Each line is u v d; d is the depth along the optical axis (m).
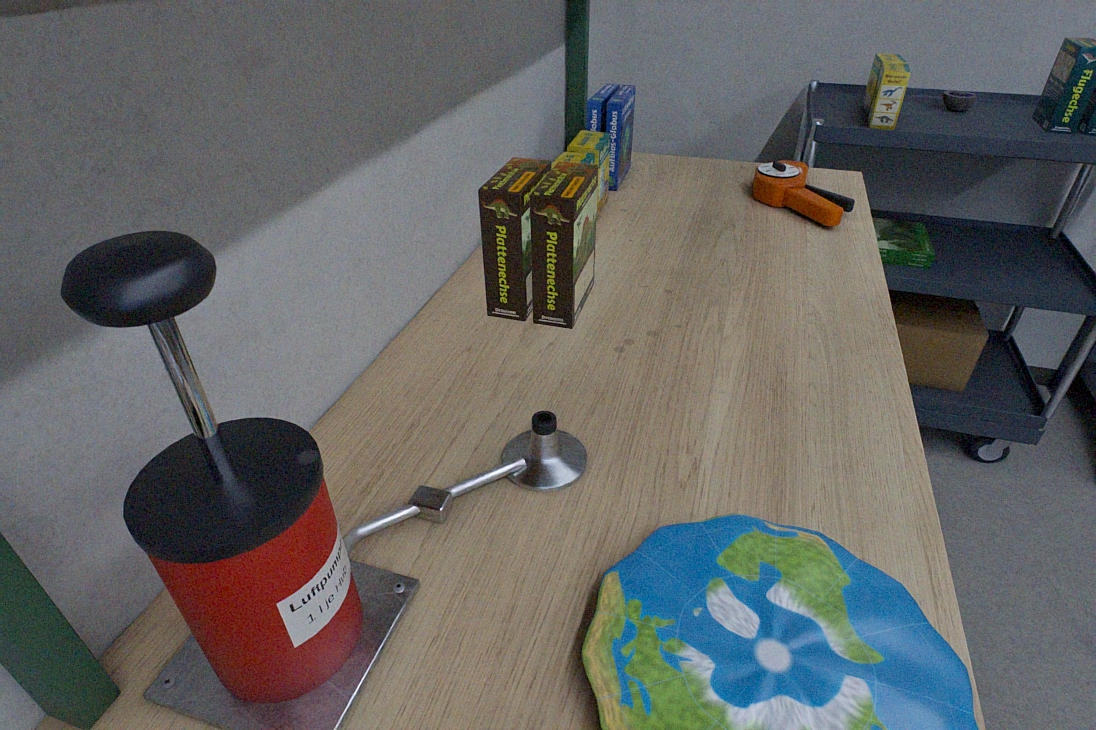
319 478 0.416
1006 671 1.407
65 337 0.442
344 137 0.702
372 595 0.538
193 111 0.510
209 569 0.377
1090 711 1.336
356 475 0.661
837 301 0.938
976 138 1.440
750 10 1.879
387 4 0.736
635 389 0.774
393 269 0.850
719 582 0.520
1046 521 1.743
